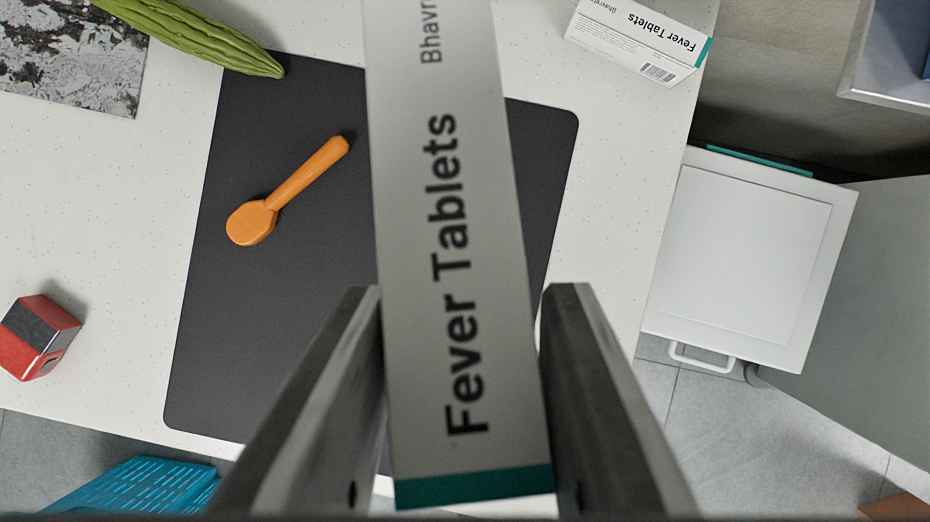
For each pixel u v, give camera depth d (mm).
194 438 470
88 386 470
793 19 640
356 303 89
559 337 77
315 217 453
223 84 449
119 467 1329
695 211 817
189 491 1271
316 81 446
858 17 316
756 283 820
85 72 451
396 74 93
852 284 958
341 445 66
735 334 831
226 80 449
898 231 878
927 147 1002
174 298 463
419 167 89
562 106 442
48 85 452
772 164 825
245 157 452
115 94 451
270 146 451
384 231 86
